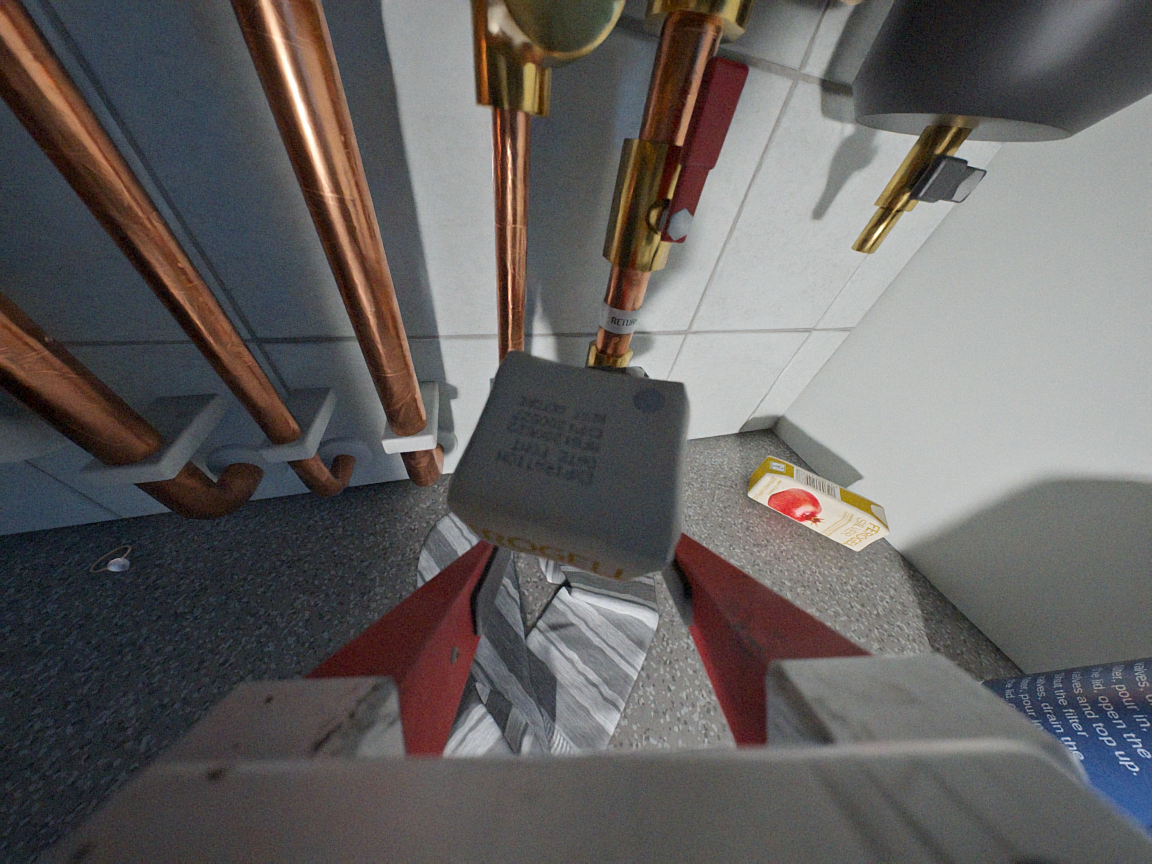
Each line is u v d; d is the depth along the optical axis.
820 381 0.359
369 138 0.135
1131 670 0.157
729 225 0.207
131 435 0.146
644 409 0.056
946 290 0.258
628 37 0.136
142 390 0.178
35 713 0.162
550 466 0.052
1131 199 0.184
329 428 0.230
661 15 0.101
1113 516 0.198
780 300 0.266
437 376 0.225
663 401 0.057
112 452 0.144
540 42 0.057
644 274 0.156
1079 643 0.213
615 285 0.161
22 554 0.212
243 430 0.212
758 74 0.157
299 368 0.194
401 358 0.154
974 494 0.253
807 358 0.334
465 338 0.212
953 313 0.255
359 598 0.218
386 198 0.150
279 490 0.257
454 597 0.061
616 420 0.056
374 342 0.142
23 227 0.126
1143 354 0.184
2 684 0.168
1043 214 0.212
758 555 0.281
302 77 0.087
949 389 0.261
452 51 0.125
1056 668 0.223
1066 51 0.091
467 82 0.132
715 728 0.191
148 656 0.183
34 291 0.139
